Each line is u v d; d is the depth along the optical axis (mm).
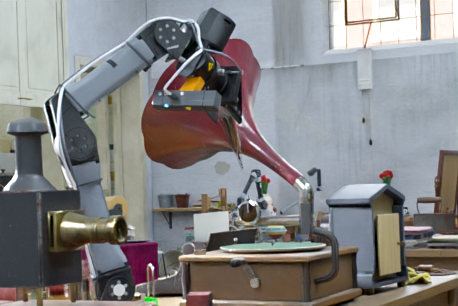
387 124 9381
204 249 2483
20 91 8564
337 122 9587
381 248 2743
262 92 9917
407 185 9299
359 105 9496
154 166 10427
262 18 9921
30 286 1667
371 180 9443
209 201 7899
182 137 2530
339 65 9582
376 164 9424
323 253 2399
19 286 1676
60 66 9067
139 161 10270
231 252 2471
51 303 1749
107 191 10394
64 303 1741
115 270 1863
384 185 2783
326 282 2359
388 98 9379
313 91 9691
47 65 8908
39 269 1660
